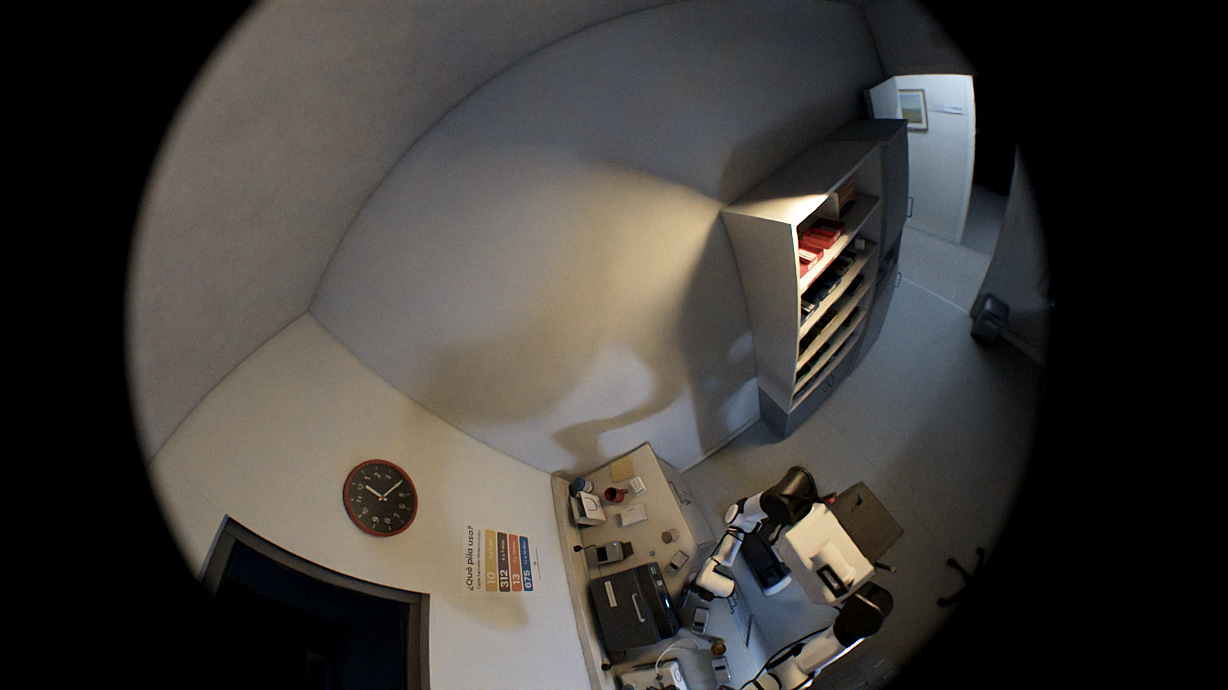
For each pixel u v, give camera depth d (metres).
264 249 0.193
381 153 0.350
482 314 0.726
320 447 0.377
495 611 0.430
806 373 0.968
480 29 0.210
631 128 0.544
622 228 0.693
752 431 1.637
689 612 0.525
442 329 0.715
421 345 0.721
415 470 0.634
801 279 0.610
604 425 1.144
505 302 0.725
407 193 0.492
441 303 0.673
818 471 1.075
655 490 1.070
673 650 0.407
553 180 0.583
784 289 0.645
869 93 0.362
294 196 0.201
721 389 1.256
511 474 1.042
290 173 0.159
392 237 0.535
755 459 1.467
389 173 0.447
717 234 0.768
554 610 0.571
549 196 0.603
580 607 0.622
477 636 0.314
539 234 0.649
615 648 0.429
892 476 0.636
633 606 0.560
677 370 1.064
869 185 0.513
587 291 0.772
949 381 0.532
